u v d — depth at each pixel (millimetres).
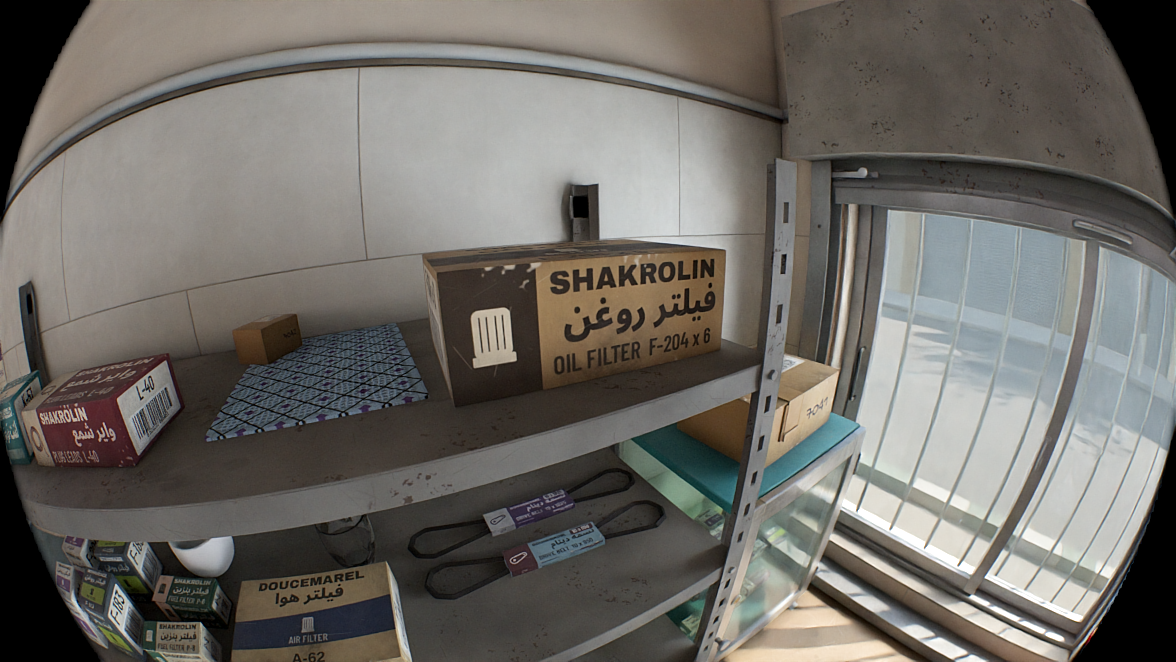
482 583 438
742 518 440
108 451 151
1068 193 313
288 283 491
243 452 221
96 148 242
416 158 542
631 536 533
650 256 352
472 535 534
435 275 284
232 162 404
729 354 408
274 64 384
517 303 308
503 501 613
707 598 613
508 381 321
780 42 838
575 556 498
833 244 830
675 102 737
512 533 542
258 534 462
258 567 398
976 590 568
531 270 307
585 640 367
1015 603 438
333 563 444
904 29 442
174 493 159
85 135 211
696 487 610
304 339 487
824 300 877
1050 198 351
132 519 127
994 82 336
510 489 644
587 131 665
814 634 741
